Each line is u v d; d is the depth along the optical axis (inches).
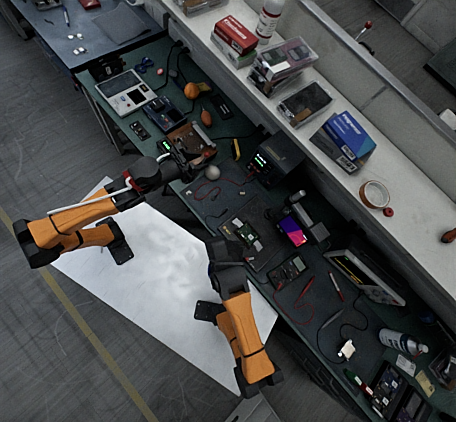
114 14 49.88
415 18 118.48
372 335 38.80
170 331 34.80
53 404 50.88
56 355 53.61
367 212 27.51
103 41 47.49
